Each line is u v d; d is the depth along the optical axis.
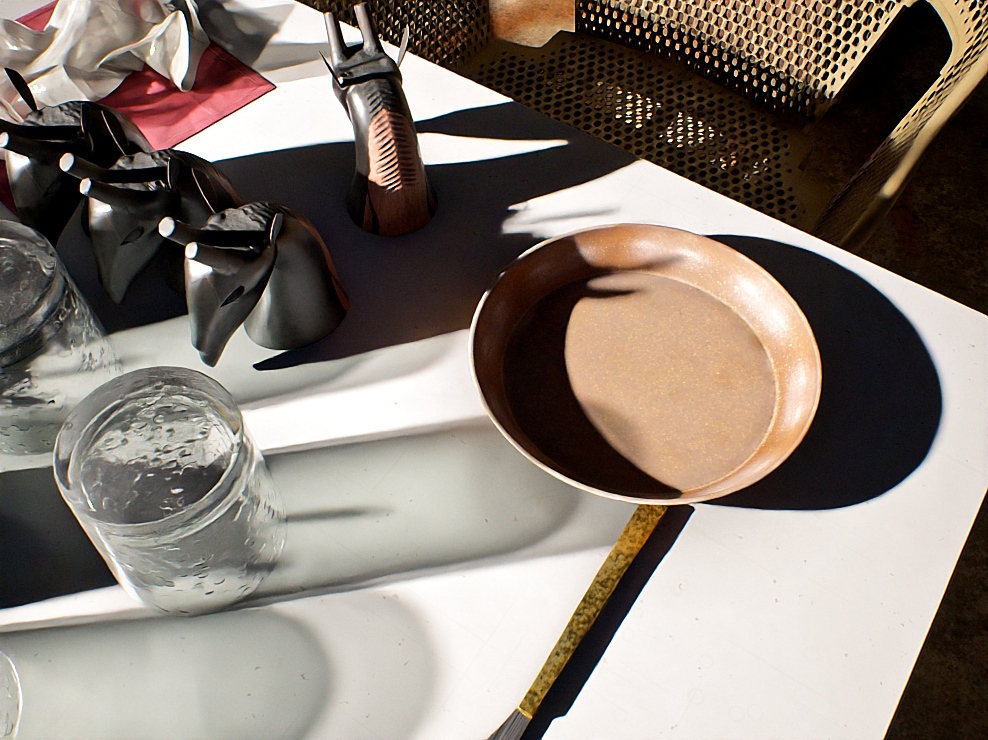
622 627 0.428
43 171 0.483
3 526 0.450
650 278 0.537
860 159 1.674
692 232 0.528
